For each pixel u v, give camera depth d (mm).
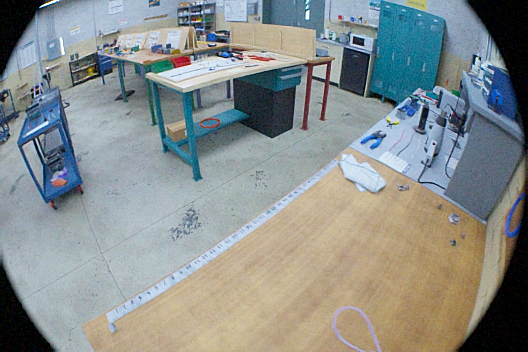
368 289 505
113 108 3785
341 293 505
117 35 6304
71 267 1358
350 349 385
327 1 4174
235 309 481
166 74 1959
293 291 518
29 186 2048
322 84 4664
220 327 443
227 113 2979
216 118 2828
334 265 572
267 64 2208
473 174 632
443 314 396
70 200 1936
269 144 2748
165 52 2929
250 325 449
